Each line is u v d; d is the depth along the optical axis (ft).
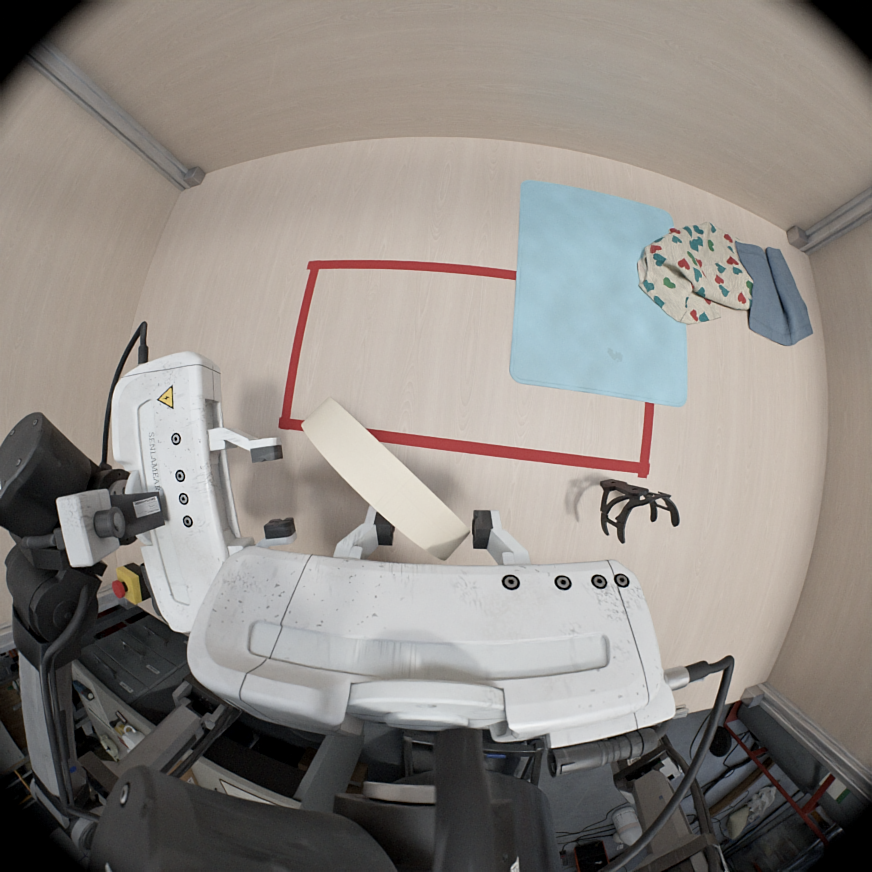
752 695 1.191
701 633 1.355
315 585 0.399
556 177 1.498
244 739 3.751
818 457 1.306
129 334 1.705
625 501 1.429
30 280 0.797
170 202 1.679
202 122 1.197
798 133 0.625
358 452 0.484
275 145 1.572
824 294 1.245
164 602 0.514
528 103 1.208
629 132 1.215
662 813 0.200
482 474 1.488
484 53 0.920
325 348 1.565
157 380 0.524
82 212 0.984
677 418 1.417
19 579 0.281
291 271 1.600
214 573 0.548
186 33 0.520
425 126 1.480
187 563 0.535
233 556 0.416
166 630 3.267
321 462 1.549
